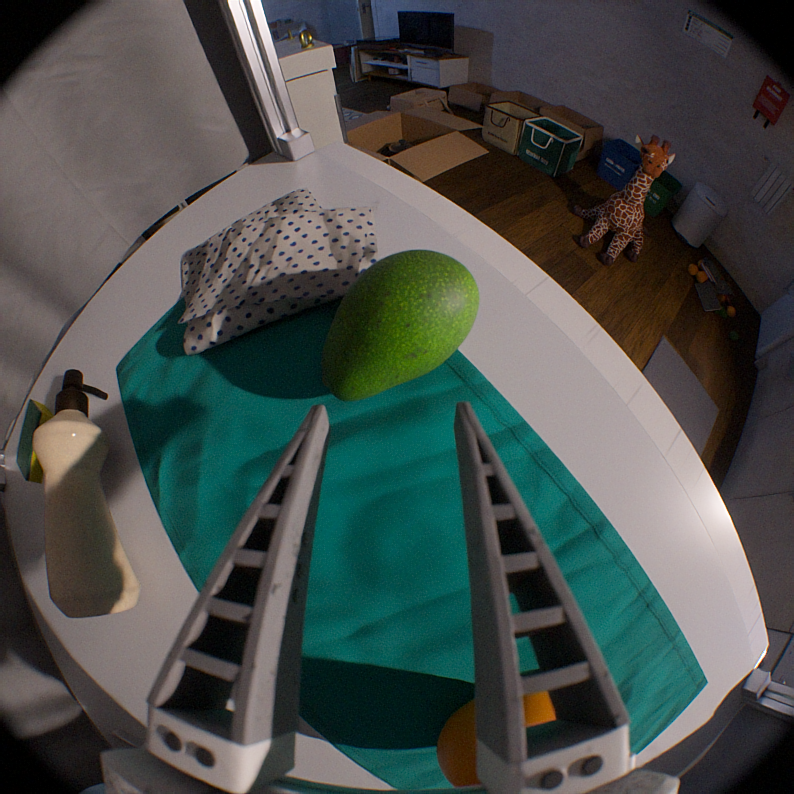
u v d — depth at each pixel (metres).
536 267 0.193
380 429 0.164
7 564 0.122
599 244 1.258
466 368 0.170
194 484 0.161
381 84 2.066
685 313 1.129
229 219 0.227
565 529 0.142
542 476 0.151
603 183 1.427
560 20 0.677
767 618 0.226
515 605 0.133
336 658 0.129
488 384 0.167
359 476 0.158
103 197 0.170
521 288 0.188
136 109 0.118
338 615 0.137
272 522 0.067
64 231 0.147
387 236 0.203
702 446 0.938
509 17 0.877
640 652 0.112
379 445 0.162
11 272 0.115
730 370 1.025
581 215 1.294
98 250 0.202
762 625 0.086
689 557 0.127
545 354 0.171
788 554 0.284
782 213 0.513
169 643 0.130
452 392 0.167
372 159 0.241
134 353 0.193
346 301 0.131
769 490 0.516
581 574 0.134
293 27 2.050
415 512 0.151
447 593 0.138
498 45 1.206
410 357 0.130
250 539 0.063
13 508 0.160
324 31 2.381
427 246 0.198
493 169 1.451
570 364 0.168
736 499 0.682
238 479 0.160
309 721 0.115
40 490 0.165
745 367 1.020
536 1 0.608
